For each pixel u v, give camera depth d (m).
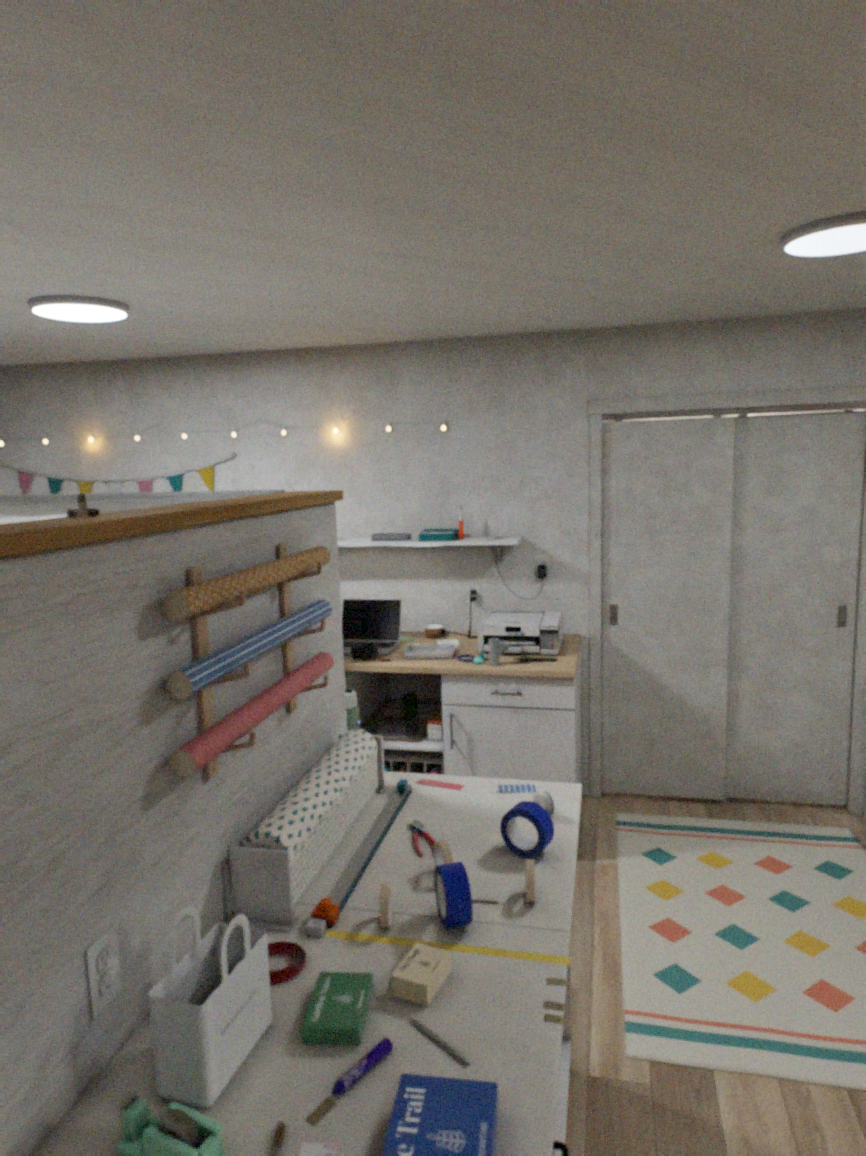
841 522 3.739
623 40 1.172
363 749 2.071
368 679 3.975
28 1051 1.070
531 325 3.630
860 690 3.775
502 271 2.566
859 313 3.532
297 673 1.839
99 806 1.207
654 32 1.154
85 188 1.713
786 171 1.746
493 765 3.512
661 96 1.358
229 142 1.489
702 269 2.641
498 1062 1.203
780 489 3.774
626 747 4.106
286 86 1.277
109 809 1.231
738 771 4.035
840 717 3.882
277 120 1.400
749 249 2.404
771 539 3.819
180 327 3.413
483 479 4.026
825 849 3.551
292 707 1.900
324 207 1.875
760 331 3.631
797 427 3.715
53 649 1.106
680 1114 2.173
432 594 4.186
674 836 3.703
